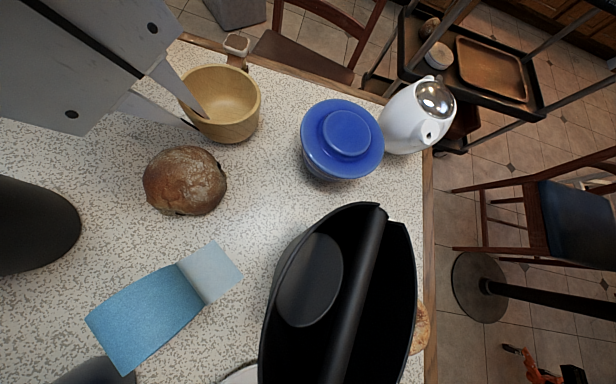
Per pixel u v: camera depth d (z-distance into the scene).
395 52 1.577
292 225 0.287
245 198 0.282
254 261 0.263
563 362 1.170
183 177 0.213
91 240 0.231
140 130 0.275
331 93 0.367
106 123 0.268
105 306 0.158
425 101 0.251
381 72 1.482
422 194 0.352
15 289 0.206
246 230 0.271
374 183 0.335
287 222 0.286
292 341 0.213
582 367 1.189
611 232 0.835
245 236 0.269
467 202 1.332
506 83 0.904
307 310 0.256
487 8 2.082
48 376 0.195
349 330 0.129
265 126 0.319
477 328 1.109
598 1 0.493
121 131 0.270
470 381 1.023
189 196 0.221
